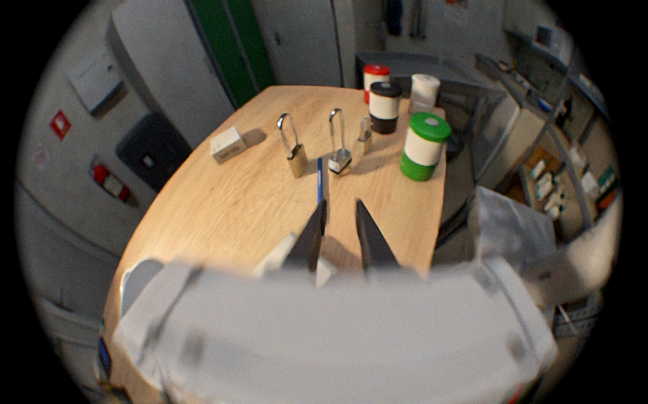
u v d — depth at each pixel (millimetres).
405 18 1252
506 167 872
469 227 290
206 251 297
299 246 91
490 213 251
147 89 704
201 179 410
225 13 806
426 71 897
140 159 868
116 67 497
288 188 342
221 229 318
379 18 1301
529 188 592
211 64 1075
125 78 636
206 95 1122
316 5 884
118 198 912
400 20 1255
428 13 1032
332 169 310
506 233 221
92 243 714
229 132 427
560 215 407
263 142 438
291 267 71
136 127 877
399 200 291
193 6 549
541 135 442
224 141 407
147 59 547
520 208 234
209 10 679
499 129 800
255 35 1196
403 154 292
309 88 584
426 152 242
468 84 665
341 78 1481
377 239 92
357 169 341
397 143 364
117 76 512
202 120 1198
